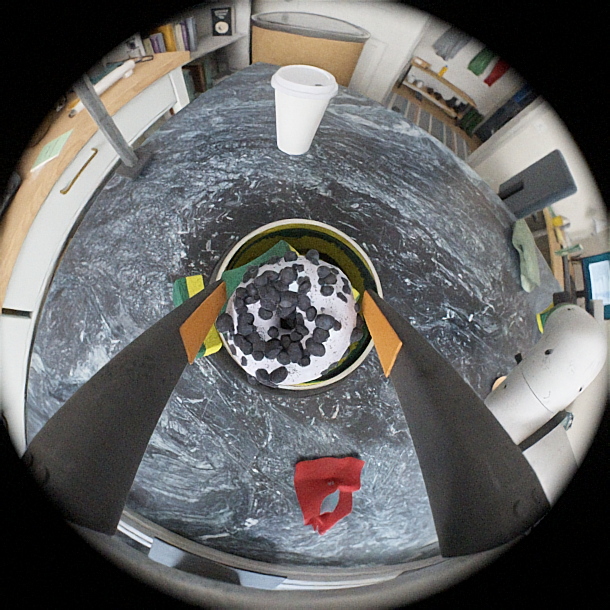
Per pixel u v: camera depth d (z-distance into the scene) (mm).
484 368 332
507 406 187
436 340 316
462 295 337
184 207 276
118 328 241
